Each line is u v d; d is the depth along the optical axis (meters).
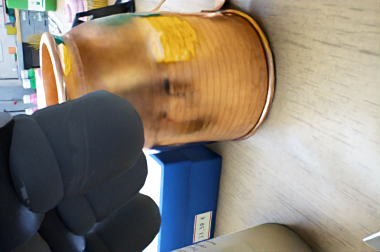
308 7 0.167
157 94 0.158
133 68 0.153
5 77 3.784
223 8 0.230
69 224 0.053
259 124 0.204
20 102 3.296
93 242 0.067
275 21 0.188
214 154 0.251
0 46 3.630
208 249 0.169
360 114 0.147
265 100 0.195
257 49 0.188
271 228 0.193
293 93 0.181
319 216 0.173
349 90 0.151
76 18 0.348
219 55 0.174
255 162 0.215
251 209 0.223
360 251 0.154
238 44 0.182
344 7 0.149
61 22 0.833
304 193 0.181
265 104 0.196
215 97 0.174
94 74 0.149
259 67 0.187
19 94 3.474
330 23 0.157
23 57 3.317
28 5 0.847
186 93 0.164
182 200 0.237
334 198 0.164
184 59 0.163
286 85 0.185
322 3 0.159
